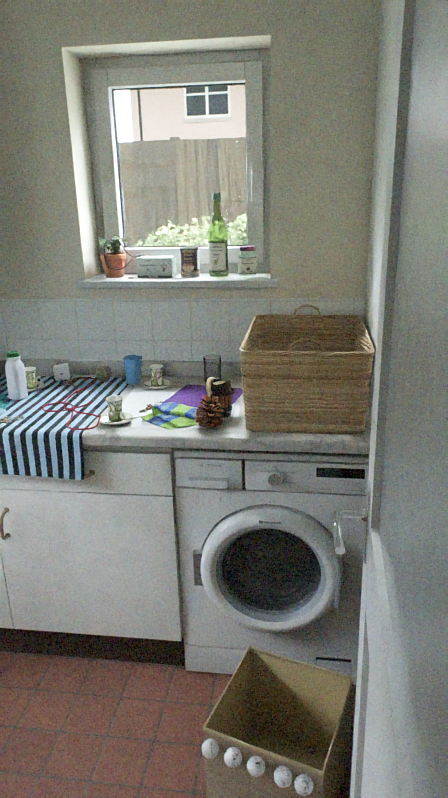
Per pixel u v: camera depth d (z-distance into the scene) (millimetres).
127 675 2073
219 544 1822
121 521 1883
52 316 2311
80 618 2032
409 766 608
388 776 674
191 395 2082
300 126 1984
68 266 2246
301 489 1772
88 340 2324
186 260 2218
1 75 2057
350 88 1928
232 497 1816
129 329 2287
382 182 1692
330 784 1483
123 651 2119
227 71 2101
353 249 2089
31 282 2286
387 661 742
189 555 1906
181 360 2300
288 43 1910
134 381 2213
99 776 1716
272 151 2020
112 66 2165
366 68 1904
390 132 906
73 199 2162
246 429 1762
